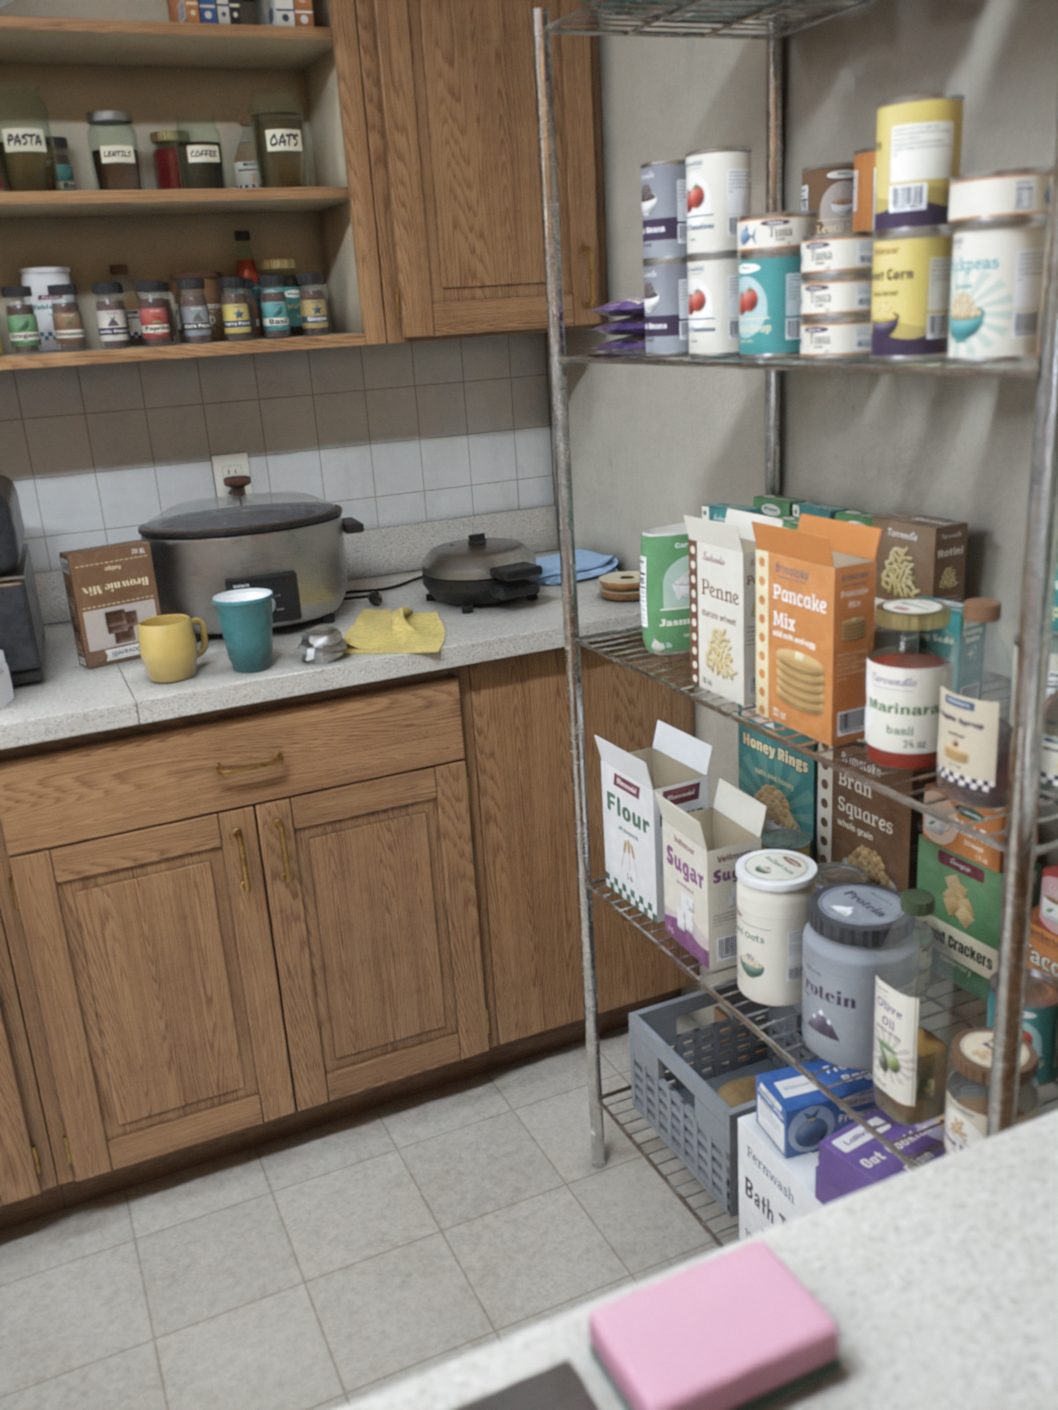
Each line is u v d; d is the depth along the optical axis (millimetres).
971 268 1035
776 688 1410
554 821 2232
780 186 1774
